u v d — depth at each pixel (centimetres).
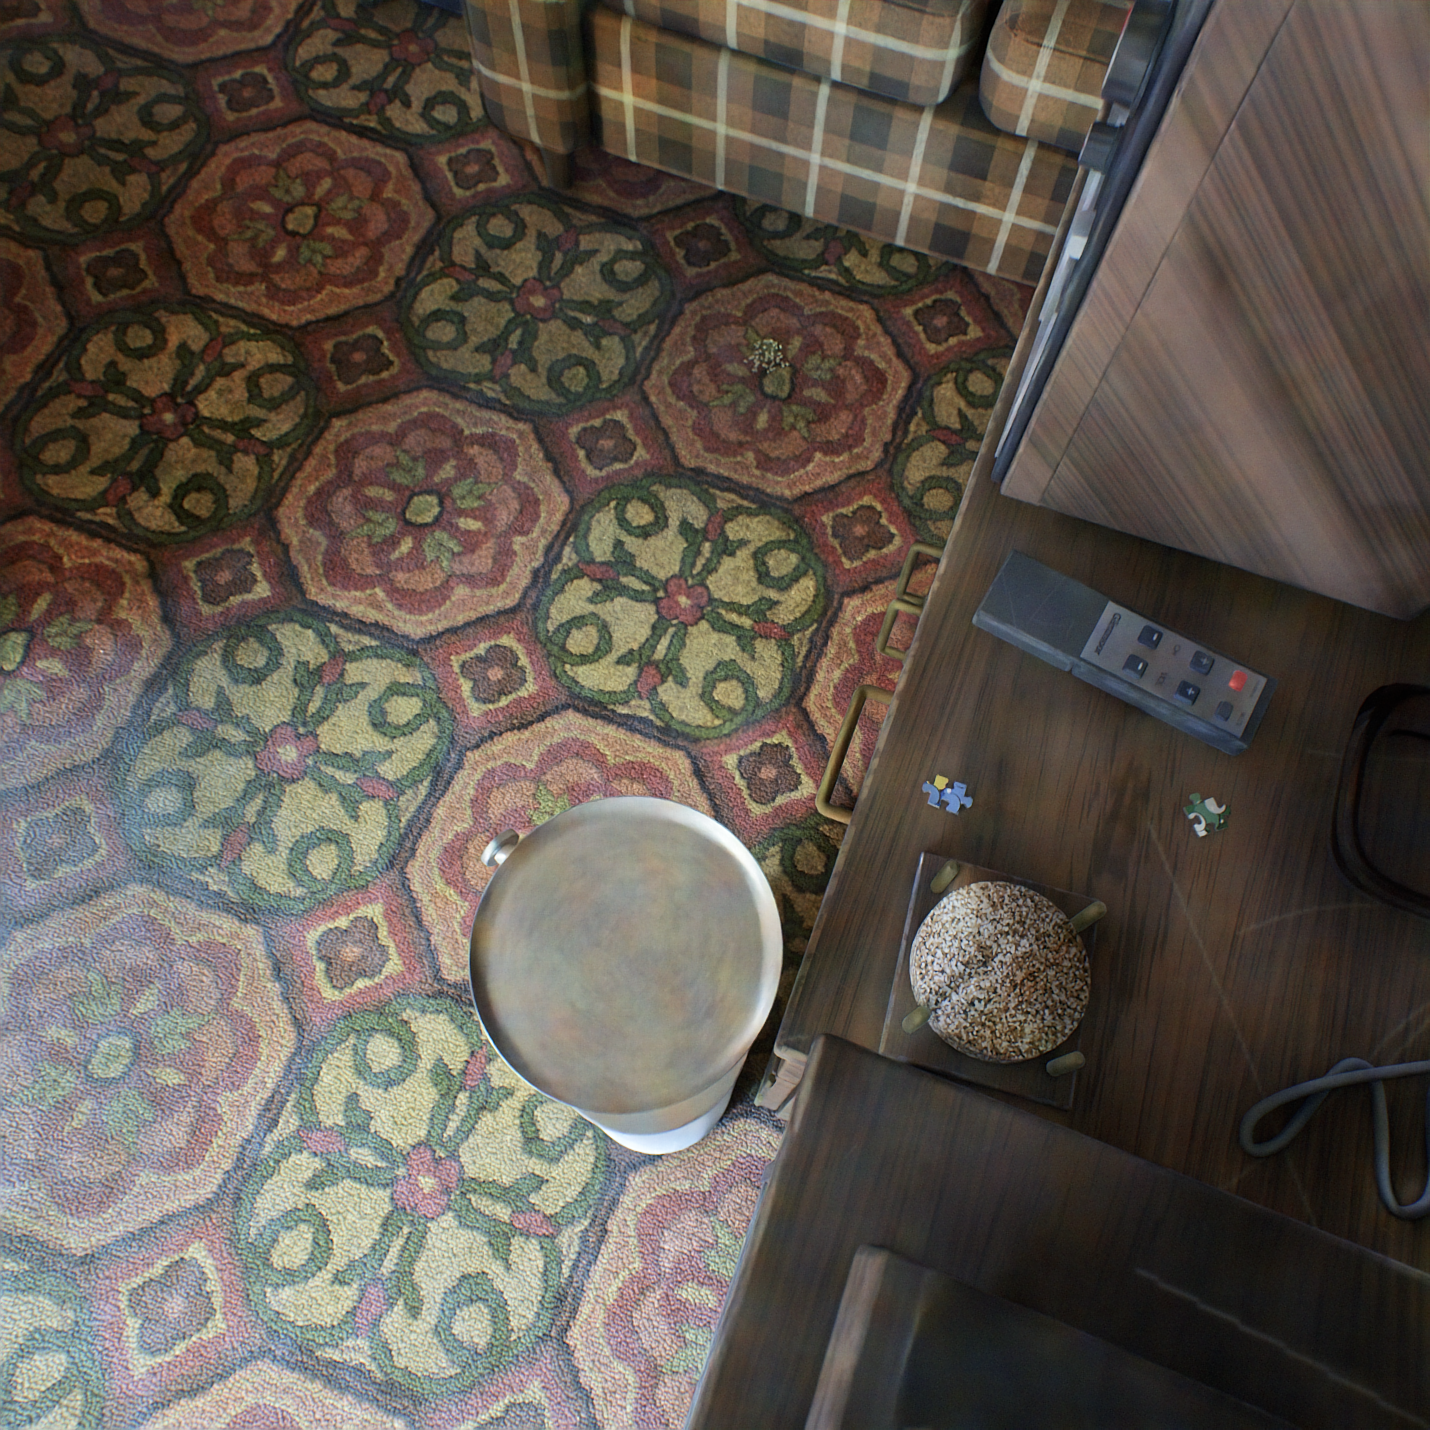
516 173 165.1
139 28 172.0
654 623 139.6
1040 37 118.2
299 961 123.3
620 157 166.9
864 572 143.2
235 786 130.2
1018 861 65.5
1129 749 68.3
